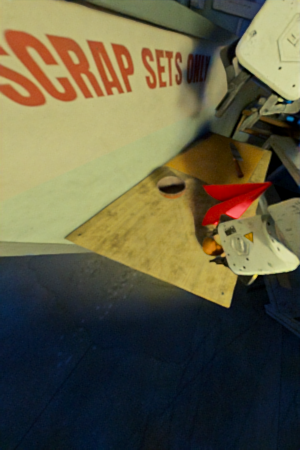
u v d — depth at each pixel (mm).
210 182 443
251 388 582
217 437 494
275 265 158
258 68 140
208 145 599
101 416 477
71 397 489
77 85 158
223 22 1049
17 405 461
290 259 155
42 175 178
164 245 290
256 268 173
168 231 312
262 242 173
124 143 268
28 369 509
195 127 532
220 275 274
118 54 175
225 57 152
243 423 523
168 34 220
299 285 694
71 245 297
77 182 227
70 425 457
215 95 527
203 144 596
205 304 737
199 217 353
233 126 1361
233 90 169
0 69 111
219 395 554
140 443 460
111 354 568
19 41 111
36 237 219
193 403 530
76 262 746
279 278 761
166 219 331
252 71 144
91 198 273
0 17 100
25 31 111
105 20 148
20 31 109
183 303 721
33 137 151
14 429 435
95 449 440
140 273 770
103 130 216
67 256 755
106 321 626
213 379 578
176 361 590
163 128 352
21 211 180
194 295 753
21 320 580
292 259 158
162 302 707
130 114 242
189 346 626
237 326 704
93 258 773
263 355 653
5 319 573
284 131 1388
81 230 278
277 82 145
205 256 292
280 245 162
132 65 198
